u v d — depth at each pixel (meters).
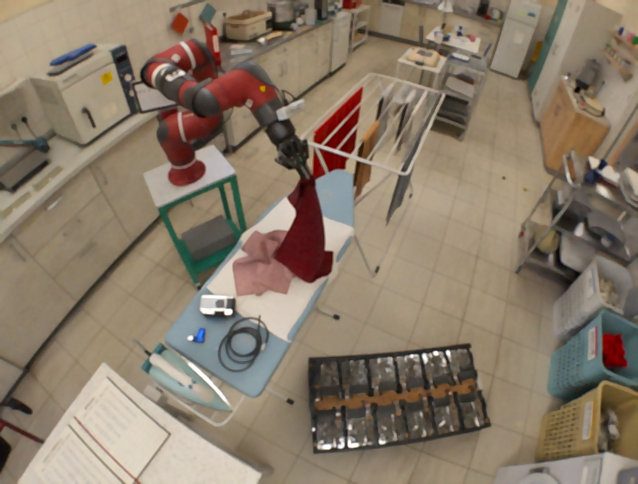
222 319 1.027
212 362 0.934
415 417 1.510
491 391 1.708
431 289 2.164
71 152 1.614
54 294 1.662
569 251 2.053
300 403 1.674
